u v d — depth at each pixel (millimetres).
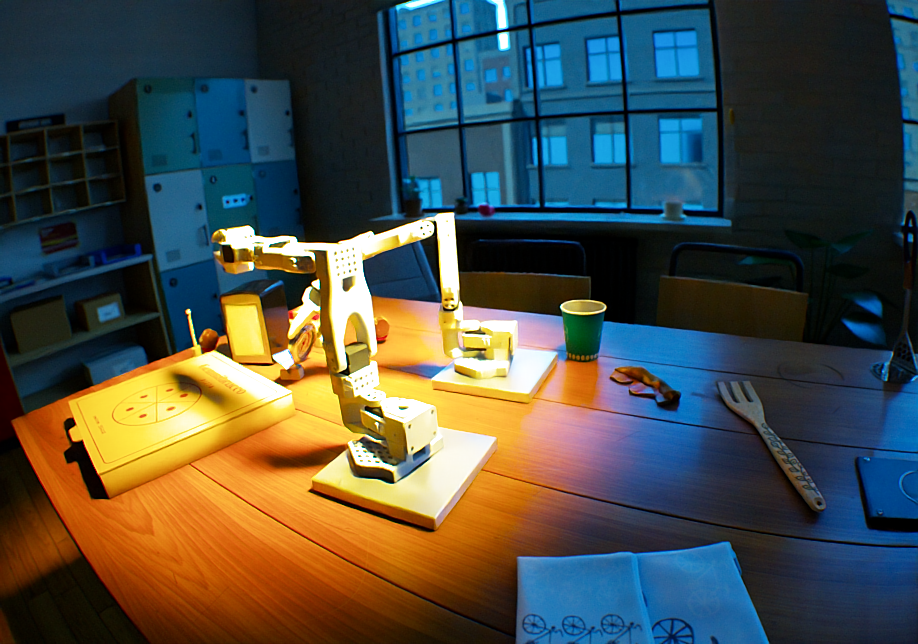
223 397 672
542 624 309
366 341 556
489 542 424
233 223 2952
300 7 3081
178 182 2577
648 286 2380
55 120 2206
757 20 1713
